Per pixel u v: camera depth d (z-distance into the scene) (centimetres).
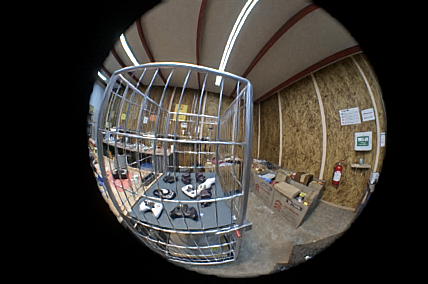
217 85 237.0
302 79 157.8
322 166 106.5
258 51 113.3
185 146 227.7
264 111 310.7
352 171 45.4
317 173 113.4
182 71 160.5
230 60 140.9
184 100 235.4
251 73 178.4
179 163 214.0
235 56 130.0
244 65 153.9
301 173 127.2
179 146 220.0
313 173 121.8
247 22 58.4
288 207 75.9
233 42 92.1
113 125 99.6
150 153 126.7
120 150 114.3
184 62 132.8
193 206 34.7
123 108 128.1
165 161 70.8
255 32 75.1
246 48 109.5
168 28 42.1
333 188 69.9
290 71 147.9
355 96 46.6
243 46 105.6
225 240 39.4
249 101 26.5
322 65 86.5
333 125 97.2
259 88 242.3
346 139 70.3
